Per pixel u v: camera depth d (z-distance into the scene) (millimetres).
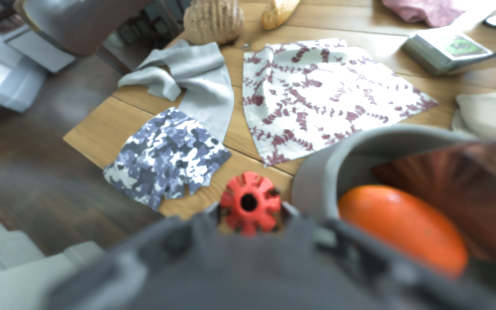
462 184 80
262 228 105
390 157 147
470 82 201
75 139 253
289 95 234
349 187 143
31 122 1516
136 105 275
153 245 63
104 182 1050
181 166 191
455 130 167
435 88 204
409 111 191
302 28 326
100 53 346
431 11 263
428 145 115
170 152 194
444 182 87
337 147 112
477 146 76
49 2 261
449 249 71
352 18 318
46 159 1235
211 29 291
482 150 74
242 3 438
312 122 203
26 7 233
